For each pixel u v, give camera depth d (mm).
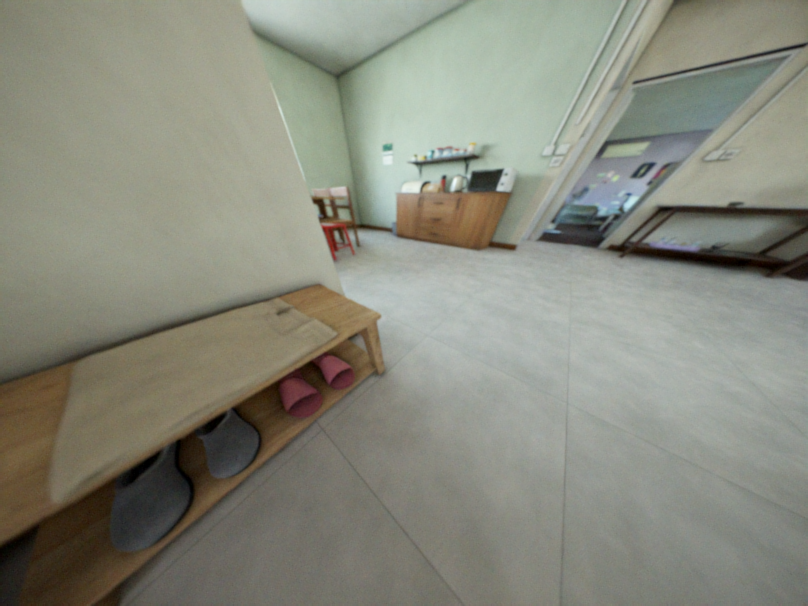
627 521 372
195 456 389
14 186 189
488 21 1485
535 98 1583
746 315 1092
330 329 332
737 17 1377
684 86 2483
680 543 349
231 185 305
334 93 2514
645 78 1716
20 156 184
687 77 1618
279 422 451
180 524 309
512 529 360
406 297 1207
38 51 168
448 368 702
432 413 553
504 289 1348
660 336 900
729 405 594
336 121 2701
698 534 359
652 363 745
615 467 448
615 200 5198
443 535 352
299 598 294
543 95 1549
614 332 921
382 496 396
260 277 416
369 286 1347
